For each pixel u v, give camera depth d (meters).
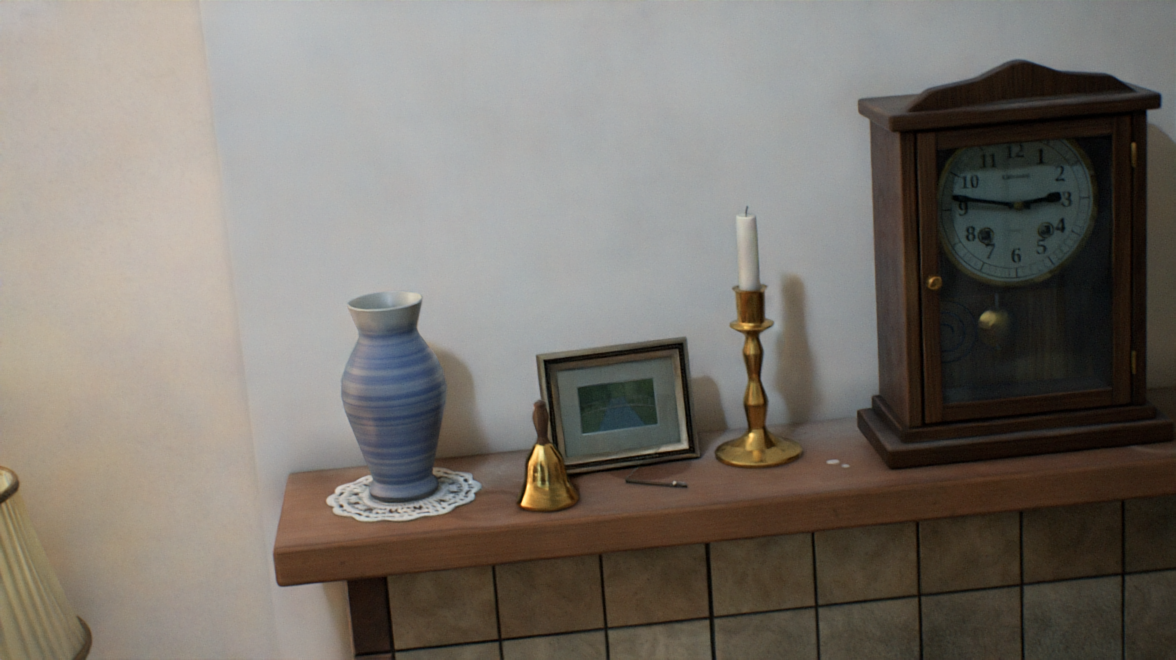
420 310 1.836
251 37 1.758
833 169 1.842
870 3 1.806
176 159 2.076
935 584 1.814
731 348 1.876
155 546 2.182
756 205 1.843
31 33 2.029
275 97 1.773
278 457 1.859
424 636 1.777
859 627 1.818
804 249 1.859
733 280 1.859
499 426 1.873
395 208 1.810
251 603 2.210
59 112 2.052
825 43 1.811
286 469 1.863
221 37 1.755
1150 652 1.854
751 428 1.797
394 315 1.699
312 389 1.845
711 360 1.877
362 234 1.813
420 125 1.793
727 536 1.693
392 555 1.667
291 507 1.758
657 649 1.803
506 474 1.805
